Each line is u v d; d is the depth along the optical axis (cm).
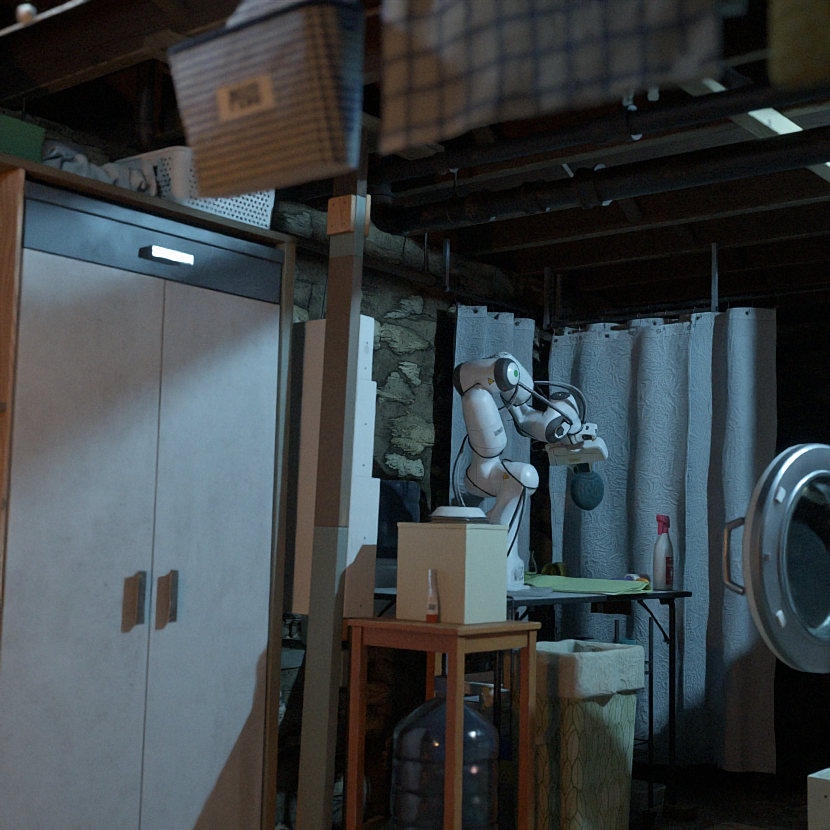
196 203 298.9
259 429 306.7
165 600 281.5
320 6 145.1
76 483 263.9
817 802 311.2
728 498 451.7
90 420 267.4
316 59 146.1
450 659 283.6
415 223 368.7
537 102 129.8
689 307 607.3
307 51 146.3
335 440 311.2
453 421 462.0
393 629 294.4
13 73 318.4
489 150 310.3
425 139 138.8
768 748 441.5
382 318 445.4
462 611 296.4
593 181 326.3
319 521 311.2
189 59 159.0
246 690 299.8
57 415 260.9
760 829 393.8
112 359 272.6
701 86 283.1
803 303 570.3
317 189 349.1
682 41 119.7
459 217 358.6
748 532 283.6
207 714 289.9
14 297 254.2
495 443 367.1
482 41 134.7
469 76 135.3
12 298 254.0
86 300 267.9
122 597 272.1
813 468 296.6
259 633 303.9
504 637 298.7
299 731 361.3
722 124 326.7
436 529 303.8
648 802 395.2
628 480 469.1
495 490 371.5
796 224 442.6
